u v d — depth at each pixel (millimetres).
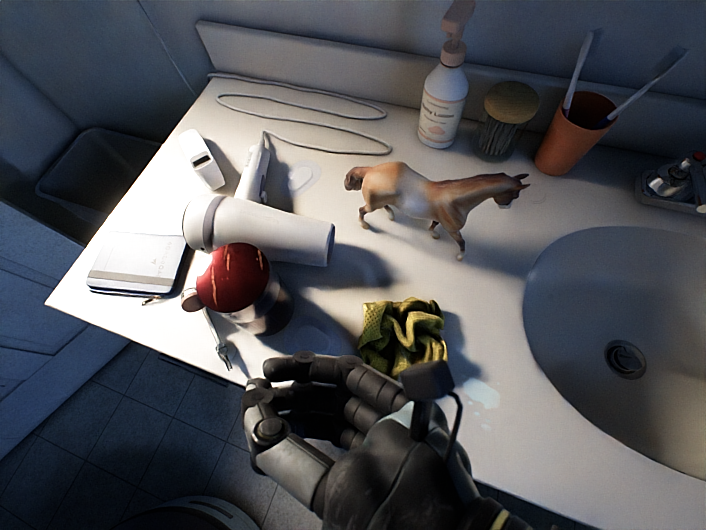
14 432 1133
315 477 203
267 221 424
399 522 174
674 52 345
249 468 1106
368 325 389
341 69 570
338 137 576
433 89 461
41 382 1097
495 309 432
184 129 611
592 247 521
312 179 541
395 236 487
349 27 522
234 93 635
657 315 549
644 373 517
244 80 653
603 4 394
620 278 563
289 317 438
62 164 1026
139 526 838
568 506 341
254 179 494
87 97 973
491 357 407
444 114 484
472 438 372
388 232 491
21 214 774
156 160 583
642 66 435
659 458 451
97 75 861
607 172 509
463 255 450
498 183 336
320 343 427
